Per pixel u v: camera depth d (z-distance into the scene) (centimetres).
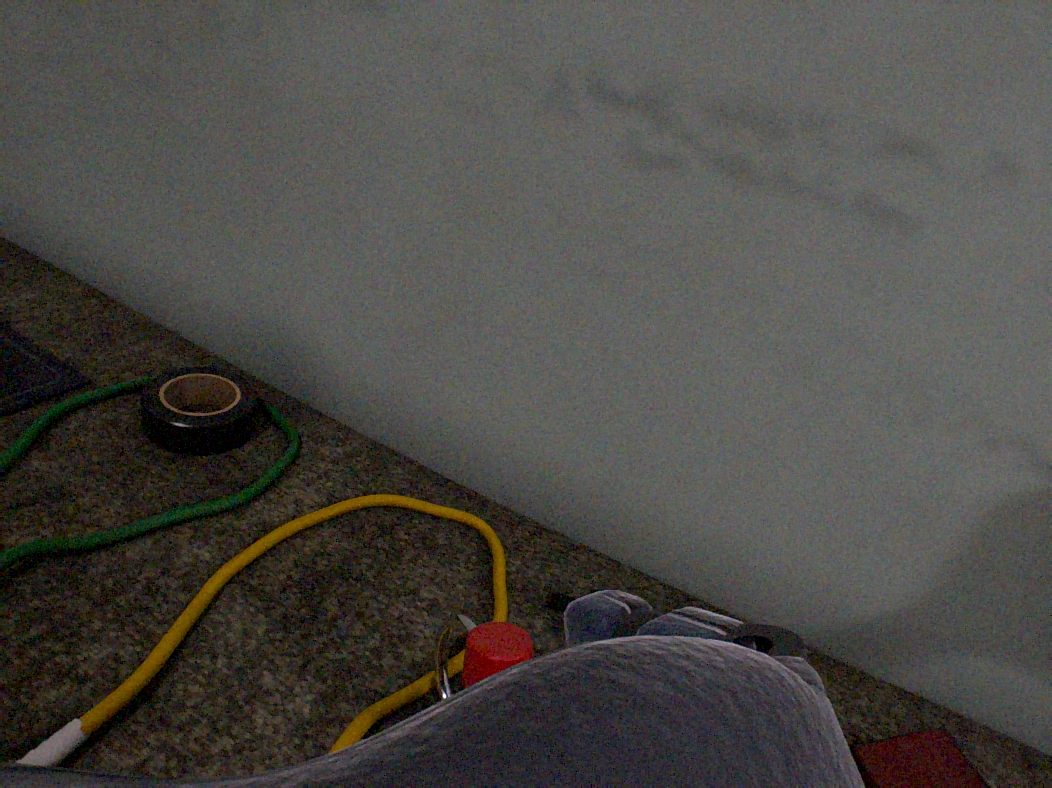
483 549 29.1
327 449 32.3
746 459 27.1
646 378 27.6
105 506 24.0
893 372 23.5
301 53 28.1
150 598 21.0
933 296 22.0
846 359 24.1
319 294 32.7
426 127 27.2
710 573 29.8
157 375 33.3
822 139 21.6
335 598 23.9
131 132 34.0
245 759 17.2
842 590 27.5
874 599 27.1
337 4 26.5
